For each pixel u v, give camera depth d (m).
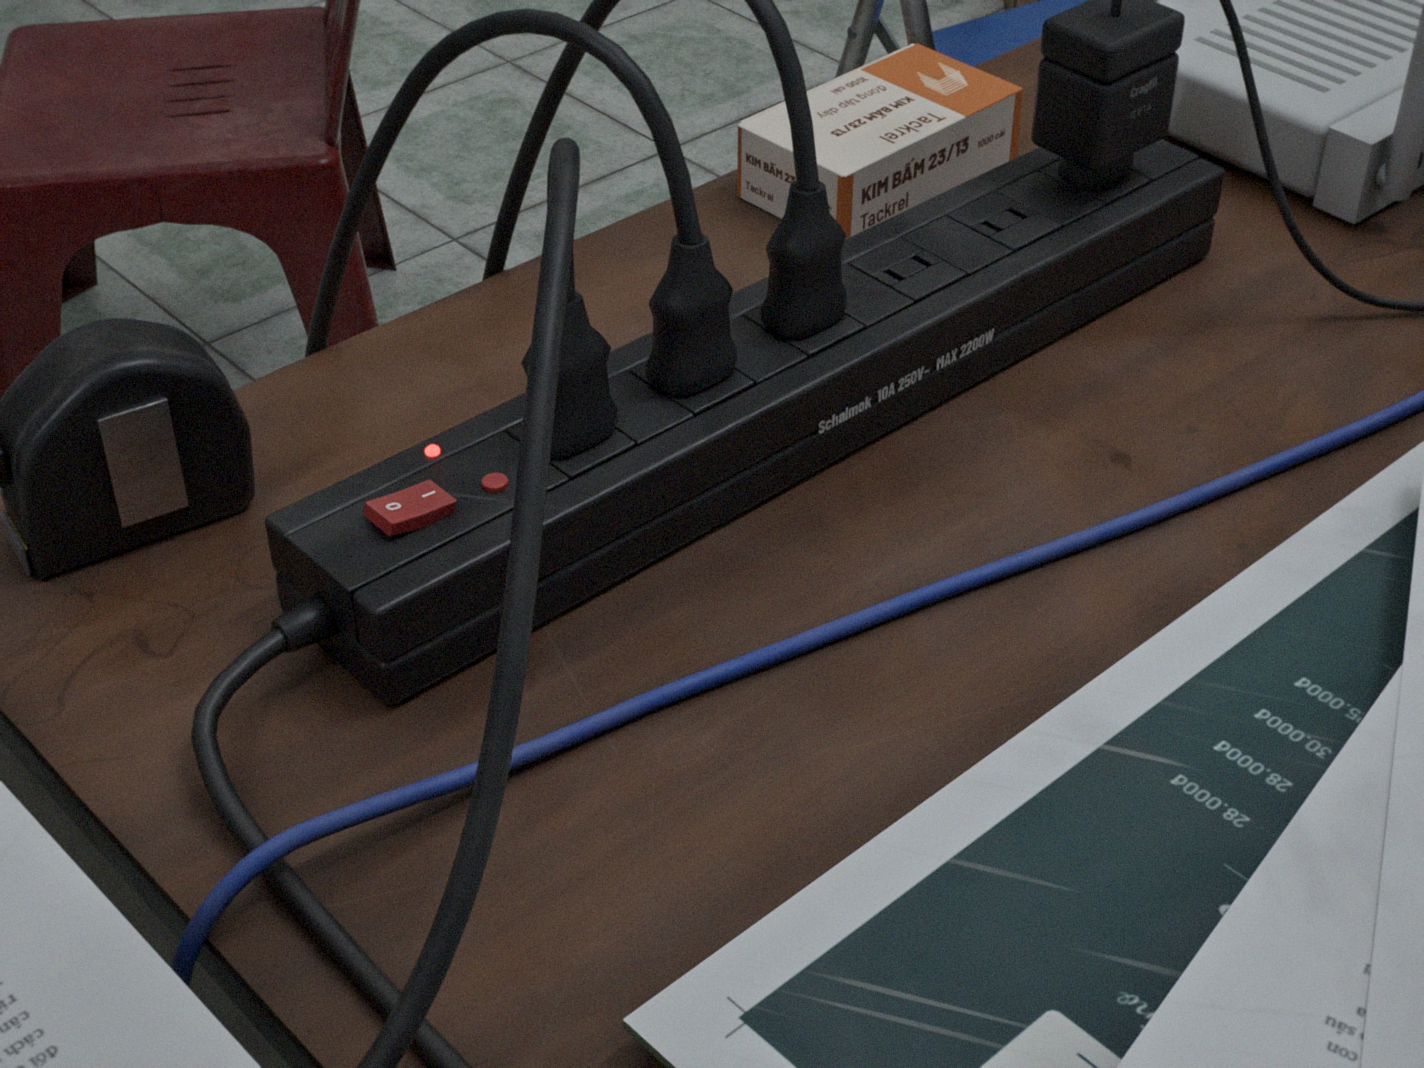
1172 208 0.703
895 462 0.642
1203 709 0.536
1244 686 0.543
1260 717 0.534
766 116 0.758
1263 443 0.650
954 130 0.757
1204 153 0.798
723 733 0.548
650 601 0.591
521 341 0.696
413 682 0.554
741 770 0.538
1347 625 0.562
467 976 0.485
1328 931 0.458
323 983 0.483
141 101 1.803
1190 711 0.536
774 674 0.566
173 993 0.447
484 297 0.718
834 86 0.777
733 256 0.739
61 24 1.912
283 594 0.576
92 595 0.593
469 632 0.560
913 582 0.597
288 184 1.715
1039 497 0.628
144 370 0.576
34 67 1.844
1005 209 0.693
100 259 2.166
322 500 0.569
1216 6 0.820
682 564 0.604
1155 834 0.502
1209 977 0.448
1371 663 0.550
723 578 0.598
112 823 0.523
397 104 0.620
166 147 1.730
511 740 0.440
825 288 0.627
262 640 0.547
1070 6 1.613
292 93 1.805
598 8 0.646
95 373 0.572
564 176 0.478
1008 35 1.573
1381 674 0.547
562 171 0.480
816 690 0.561
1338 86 0.765
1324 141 0.746
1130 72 0.674
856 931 0.478
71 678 0.566
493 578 0.556
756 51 2.547
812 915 0.482
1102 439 0.652
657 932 0.495
